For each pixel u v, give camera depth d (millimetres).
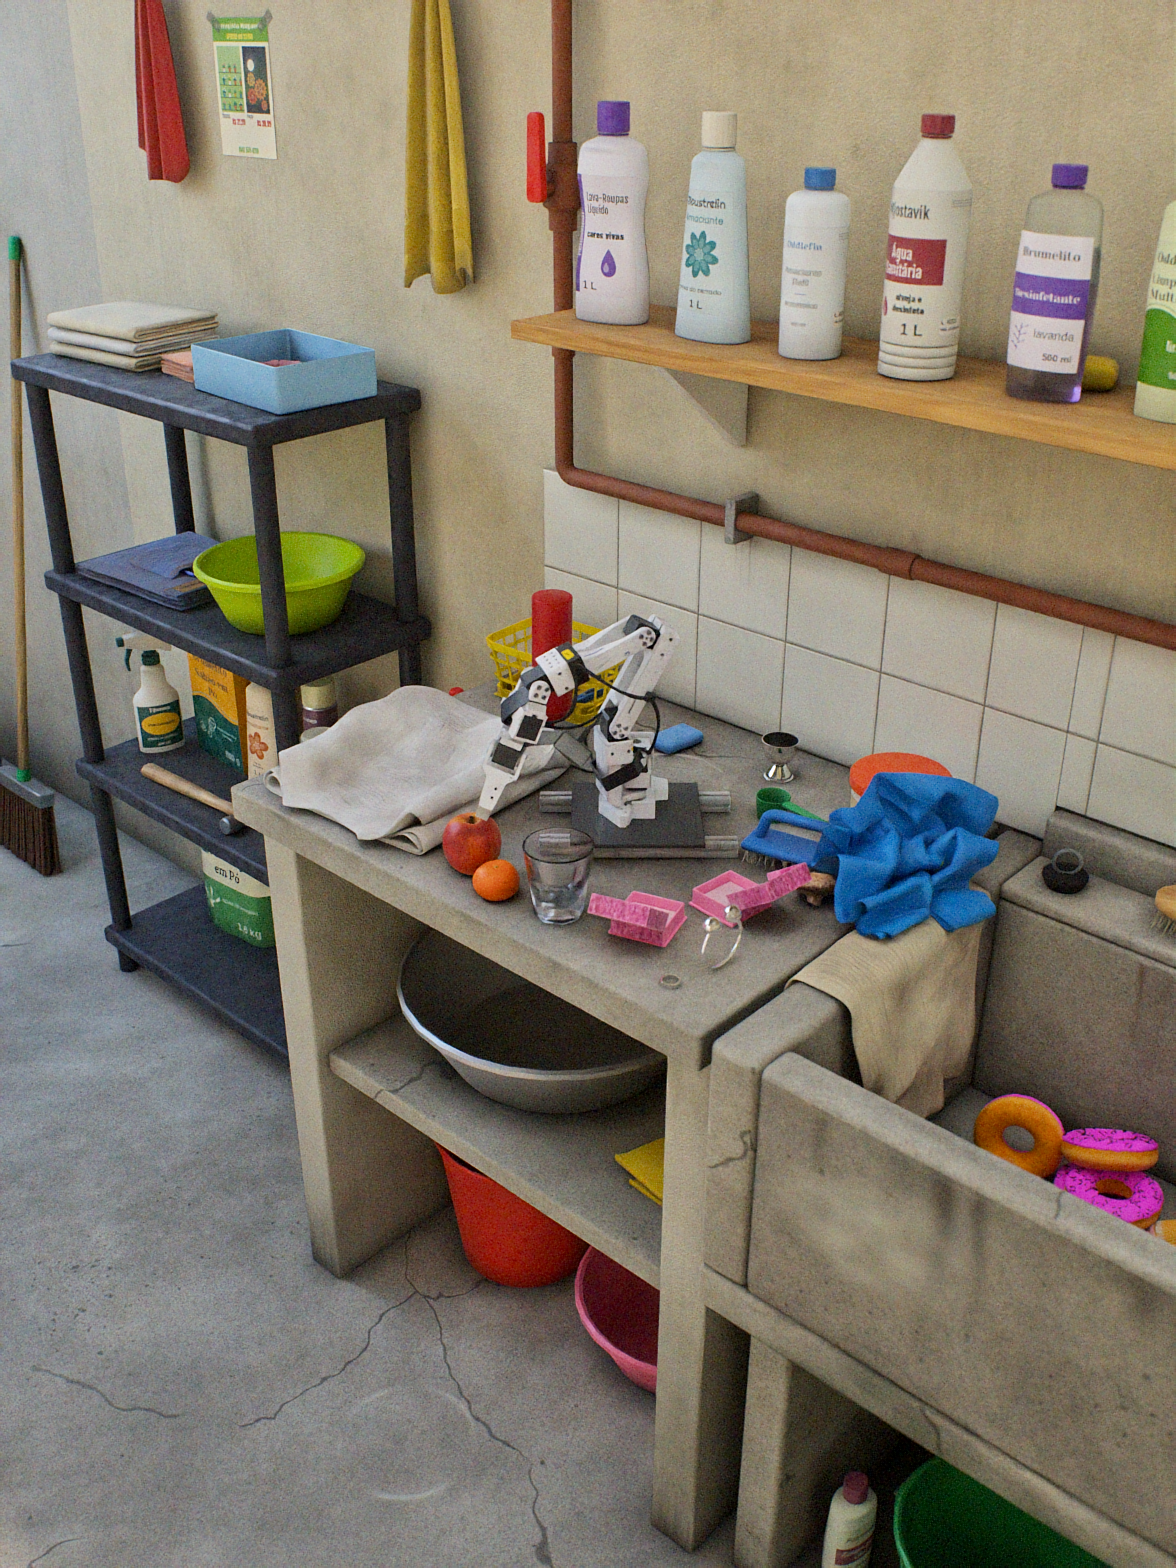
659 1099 2088
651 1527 1979
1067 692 1774
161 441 2935
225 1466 2058
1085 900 1745
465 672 2537
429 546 2489
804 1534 1925
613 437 2133
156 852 3549
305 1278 2370
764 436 1955
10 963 3140
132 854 3542
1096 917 1712
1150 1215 1612
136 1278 2366
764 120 1794
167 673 3225
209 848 2649
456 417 2339
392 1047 2189
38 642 3604
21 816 3471
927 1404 1479
